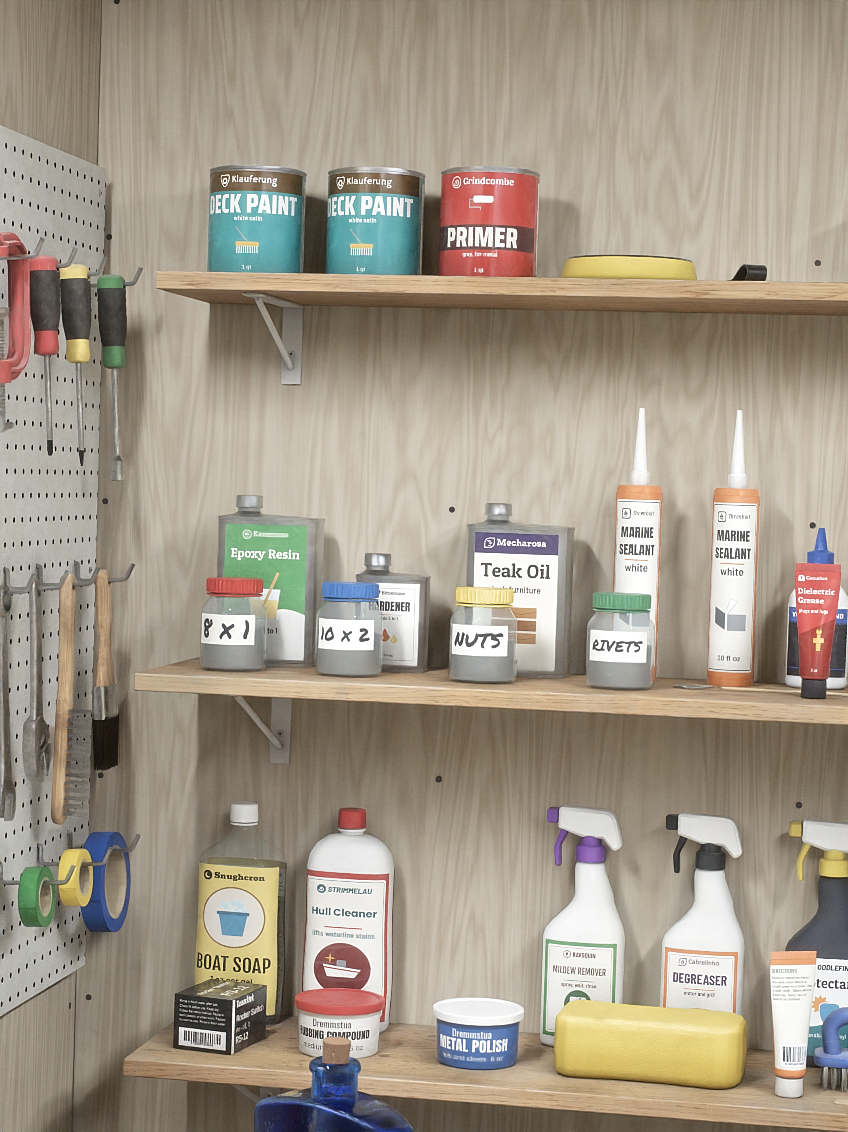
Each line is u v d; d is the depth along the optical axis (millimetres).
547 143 2767
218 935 2785
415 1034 2770
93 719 2735
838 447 2720
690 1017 2599
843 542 2722
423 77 2790
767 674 2741
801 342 2723
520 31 2768
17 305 2438
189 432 2851
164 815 2871
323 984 2764
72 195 2703
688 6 2734
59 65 2717
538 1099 2537
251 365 2836
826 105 2711
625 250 2755
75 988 2929
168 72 2843
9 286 2445
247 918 2776
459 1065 2616
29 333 2449
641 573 2687
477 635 2592
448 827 2811
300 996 2682
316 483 2826
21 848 2619
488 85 2777
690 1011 2626
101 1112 2896
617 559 2700
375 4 2797
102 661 2740
